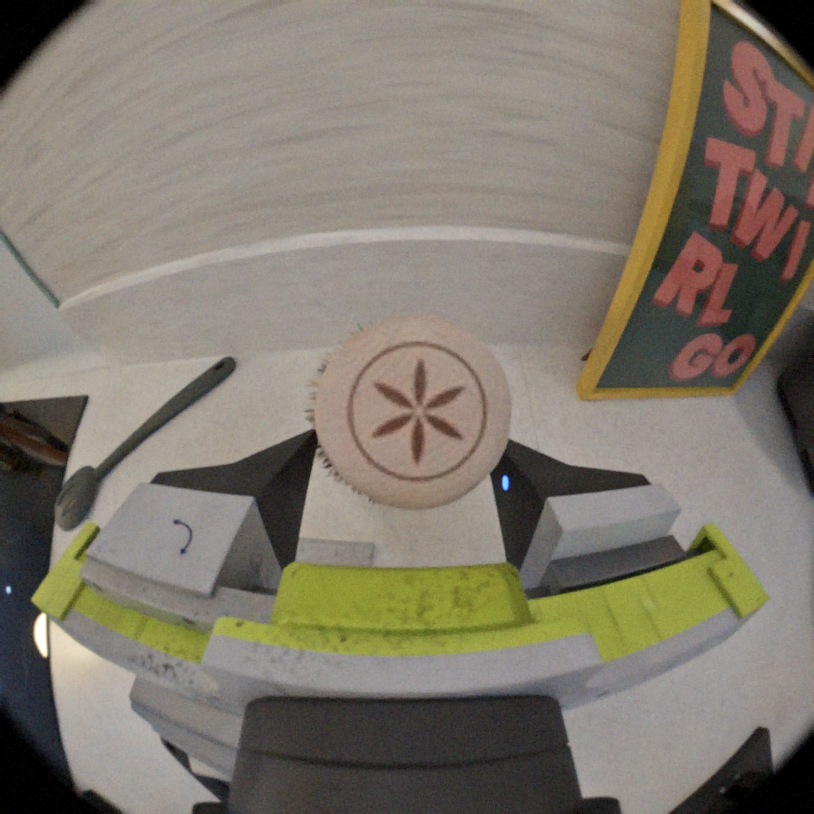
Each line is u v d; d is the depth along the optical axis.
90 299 0.202
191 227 0.181
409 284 0.235
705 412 0.261
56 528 0.202
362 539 0.221
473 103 0.127
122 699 0.131
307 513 0.230
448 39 0.094
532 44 0.092
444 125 0.140
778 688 0.100
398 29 0.089
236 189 0.164
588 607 0.055
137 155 0.120
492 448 0.062
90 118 0.082
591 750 0.128
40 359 0.267
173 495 0.066
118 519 0.055
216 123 0.121
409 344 0.061
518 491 0.091
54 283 0.183
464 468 0.061
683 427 0.255
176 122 0.112
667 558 0.061
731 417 0.257
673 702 0.135
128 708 0.127
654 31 0.063
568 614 0.054
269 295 0.236
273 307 0.248
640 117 0.115
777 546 0.182
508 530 0.098
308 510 0.231
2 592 0.139
